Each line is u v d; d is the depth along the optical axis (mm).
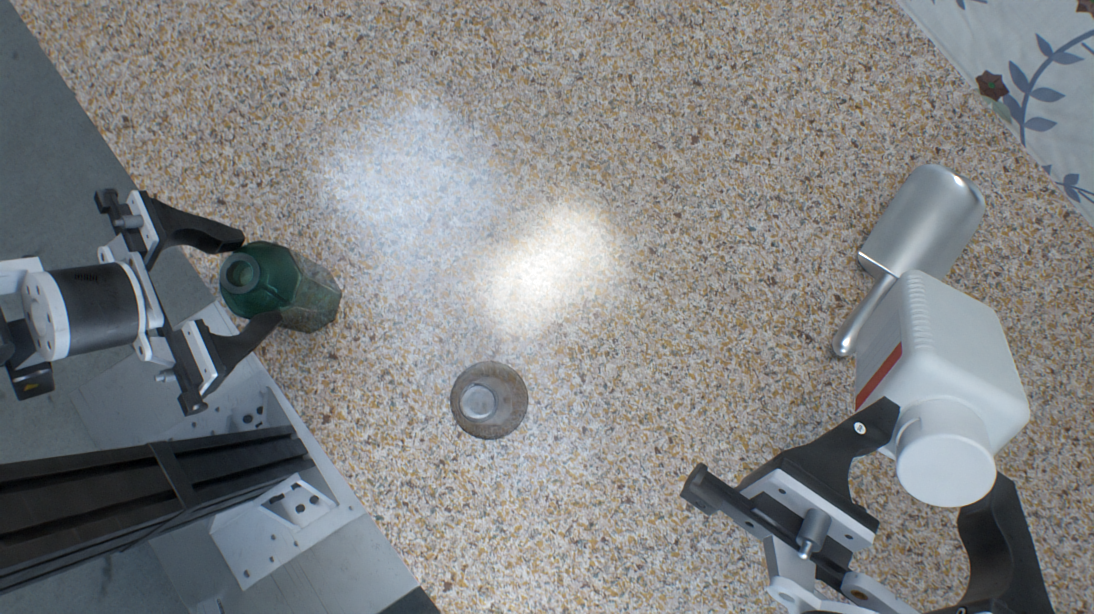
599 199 674
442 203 675
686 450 645
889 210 653
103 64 695
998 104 673
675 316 660
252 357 897
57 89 1442
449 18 698
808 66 690
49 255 1398
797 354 655
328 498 843
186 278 1391
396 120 685
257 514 863
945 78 688
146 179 680
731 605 627
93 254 1398
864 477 641
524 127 684
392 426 649
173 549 868
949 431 275
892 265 662
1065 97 604
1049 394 649
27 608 1312
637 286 664
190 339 473
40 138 1429
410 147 682
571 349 657
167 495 555
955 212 660
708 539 635
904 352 314
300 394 653
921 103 685
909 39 693
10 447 1351
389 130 684
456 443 647
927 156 678
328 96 689
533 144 682
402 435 648
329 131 684
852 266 665
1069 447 643
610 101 687
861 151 679
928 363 297
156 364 897
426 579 632
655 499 639
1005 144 679
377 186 677
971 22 638
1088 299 660
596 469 643
